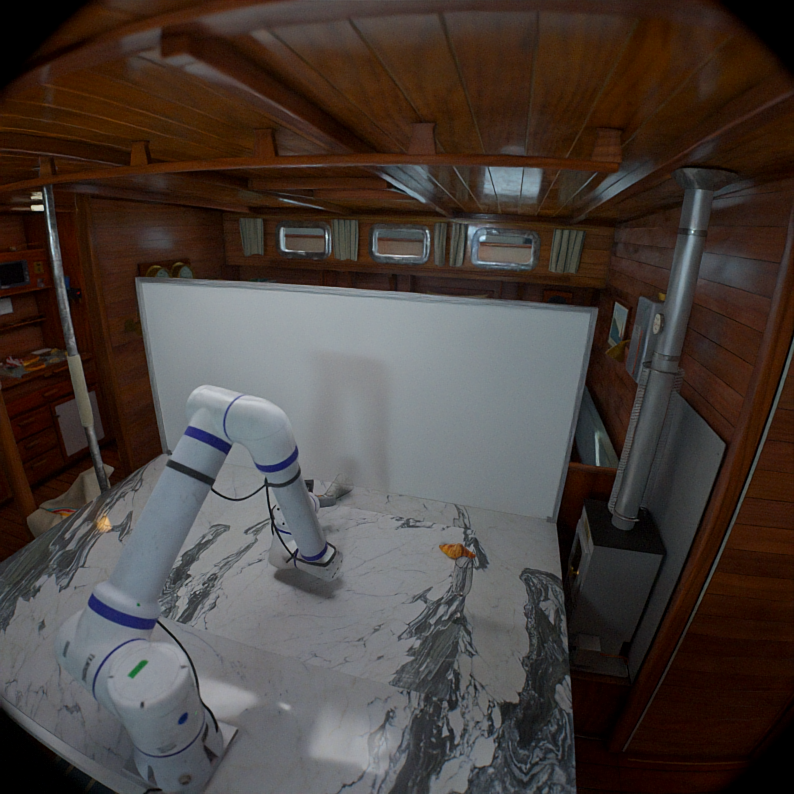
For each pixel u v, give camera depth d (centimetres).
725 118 62.9
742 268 115.3
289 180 180.9
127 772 80.6
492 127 94.7
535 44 53.7
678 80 57.6
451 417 173.0
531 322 153.1
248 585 138.9
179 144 117.9
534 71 62.7
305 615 129.1
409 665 114.8
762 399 101.9
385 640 122.2
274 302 174.4
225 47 56.0
